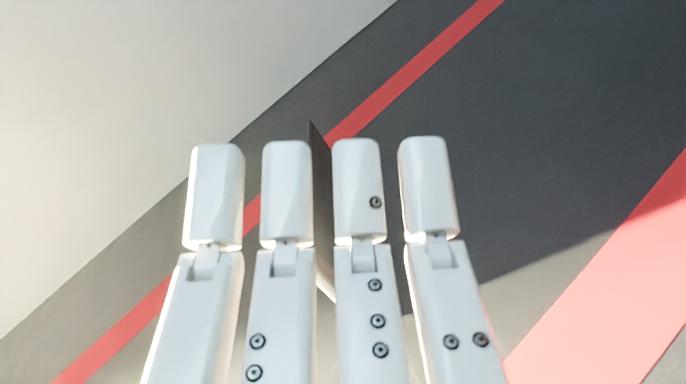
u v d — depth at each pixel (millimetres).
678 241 149
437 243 100
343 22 525
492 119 260
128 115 431
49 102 390
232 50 465
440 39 389
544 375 141
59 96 392
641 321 137
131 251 416
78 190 430
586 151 202
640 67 223
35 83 378
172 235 390
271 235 97
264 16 470
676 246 148
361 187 103
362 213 100
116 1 390
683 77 202
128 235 453
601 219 172
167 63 434
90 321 353
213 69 461
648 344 131
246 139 472
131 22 403
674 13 240
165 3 413
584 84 238
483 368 76
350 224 99
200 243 98
